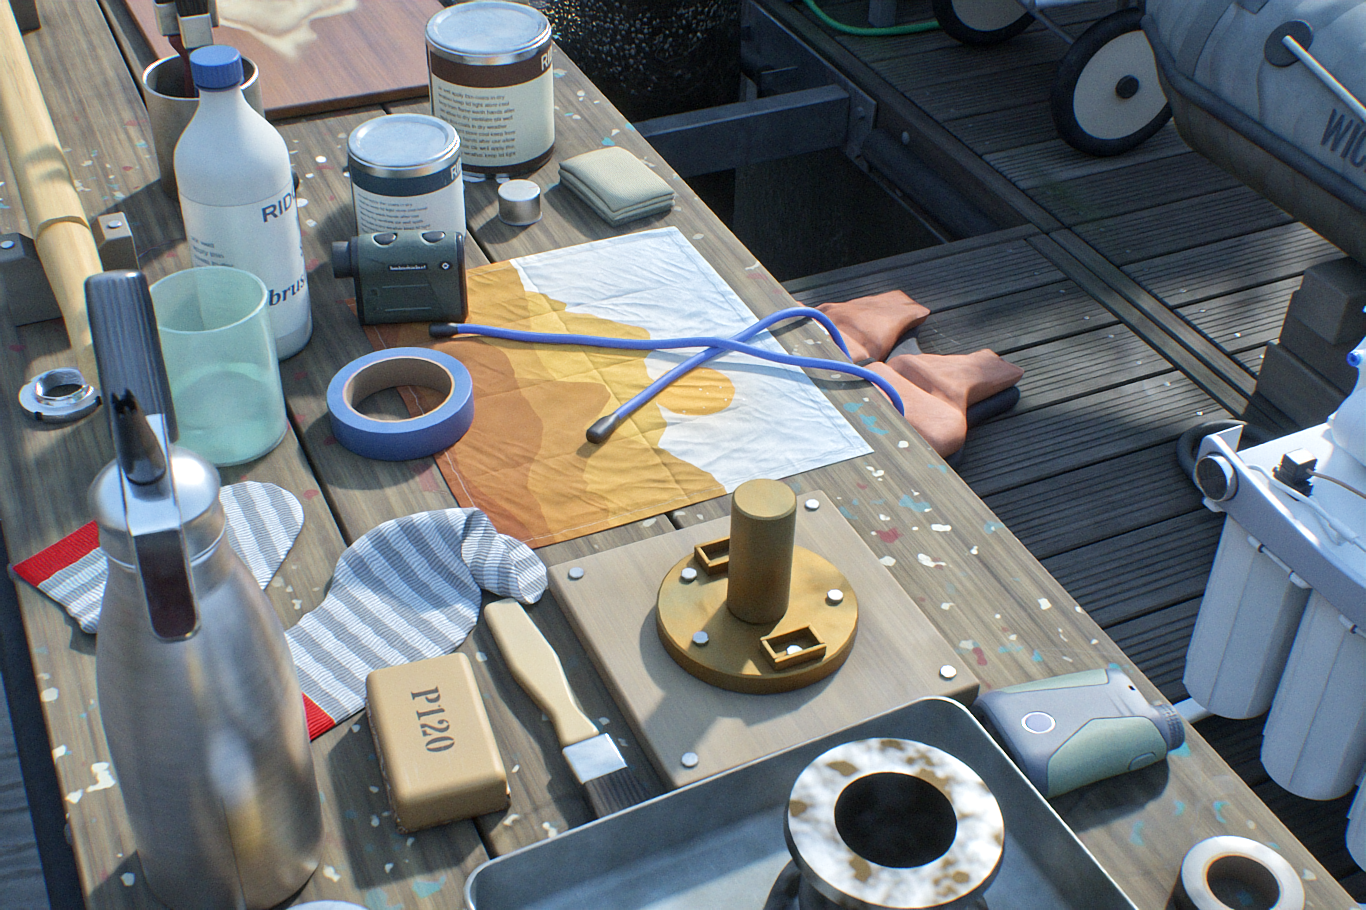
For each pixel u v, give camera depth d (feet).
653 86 11.461
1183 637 7.206
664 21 11.192
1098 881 2.796
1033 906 2.889
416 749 3.020
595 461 3.852
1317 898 2.931
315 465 3.834
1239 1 7.840
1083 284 9.438
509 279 4.459
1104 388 8.660
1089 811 3.074
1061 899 2.887
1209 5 7.963
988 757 3.020
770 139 11.487
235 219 3.857
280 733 2.670
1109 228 9.933
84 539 3.589
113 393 2.125
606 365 4.154
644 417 3.988
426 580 3.496
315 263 4.511
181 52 4.617
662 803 2.893
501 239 4.629
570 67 5.496
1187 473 8.014
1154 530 7.758
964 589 3.541
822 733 3.133
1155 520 7.830
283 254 3.979
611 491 3.768
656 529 3.674
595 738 3.129
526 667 3.278
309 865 2.889
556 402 4.029
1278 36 7.621
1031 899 2.901
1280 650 6.237
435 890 2.906
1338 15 7.481
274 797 2.719
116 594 2.488
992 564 3.606
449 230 4.468
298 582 3.517
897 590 3.448
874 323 8.570
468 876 2.931
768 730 3.136
